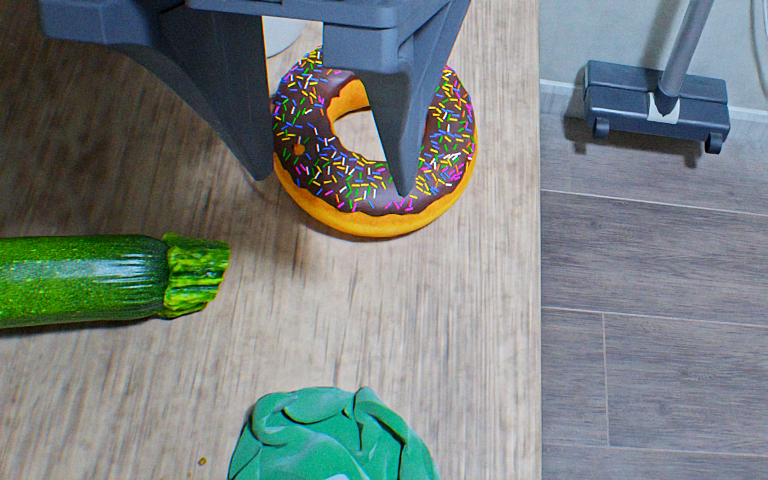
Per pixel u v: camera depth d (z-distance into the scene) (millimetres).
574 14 1594
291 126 489
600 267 1600
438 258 510
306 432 441
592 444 1437
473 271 511
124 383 437
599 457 1429
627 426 1466
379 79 316
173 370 445
